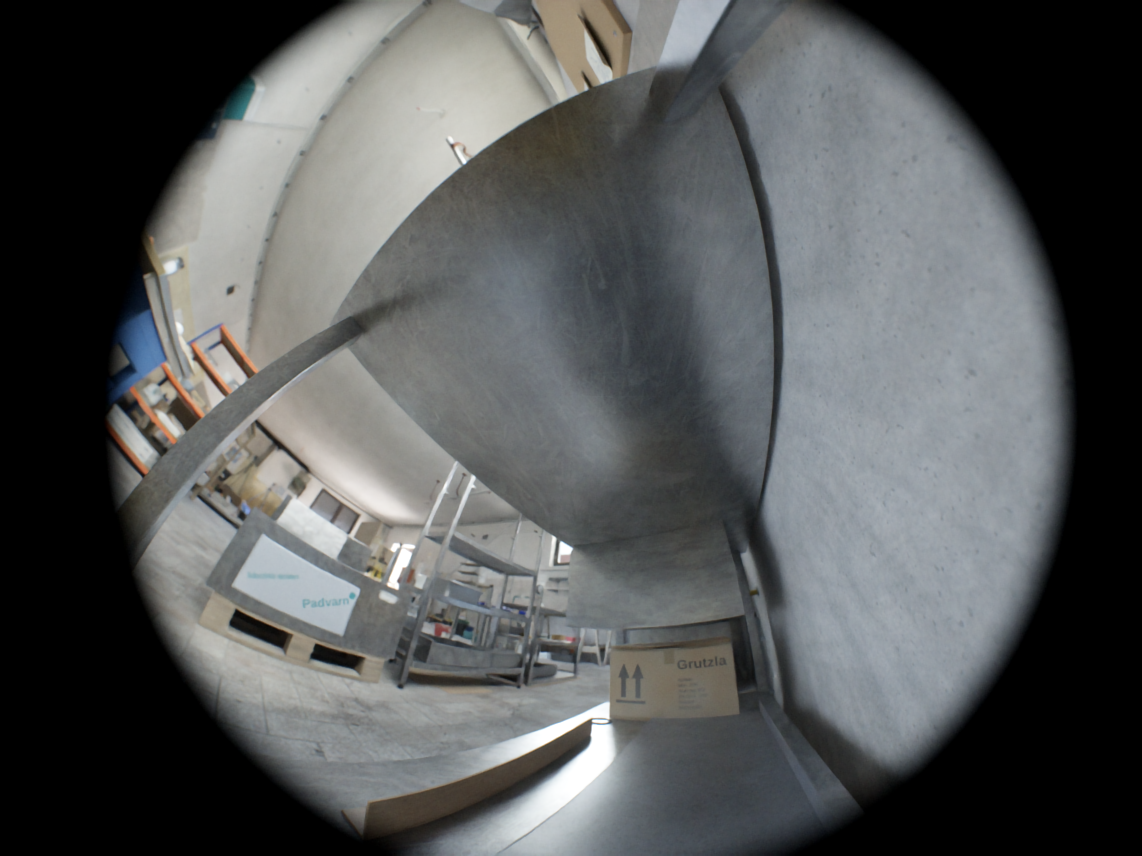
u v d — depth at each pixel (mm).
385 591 795
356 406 3779
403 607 834
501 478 571
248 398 137
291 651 307
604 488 570
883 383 133
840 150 69
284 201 1205
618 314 301
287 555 472
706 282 262
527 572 1730
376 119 968
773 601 597
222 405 105
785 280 235
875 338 129
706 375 352
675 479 535
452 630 1892
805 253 176
